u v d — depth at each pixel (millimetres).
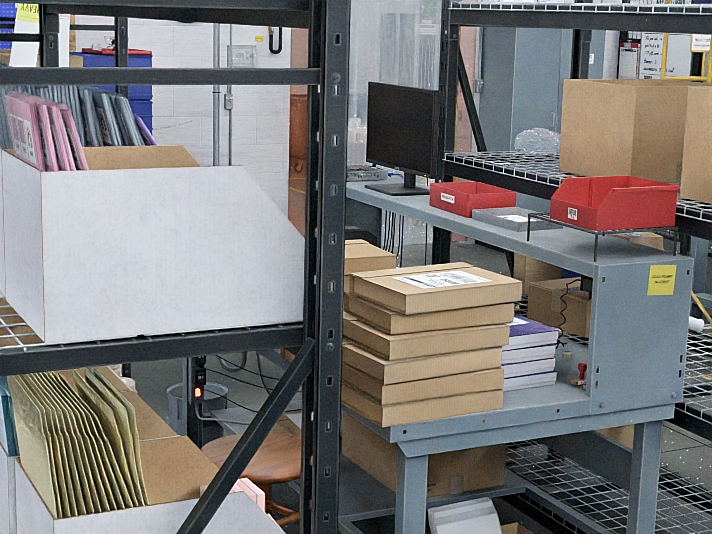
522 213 3960
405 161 4395
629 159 3777
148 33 8406
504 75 9295
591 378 3296
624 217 3306
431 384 3080
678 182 3788
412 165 4351
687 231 3405
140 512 1982
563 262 3381
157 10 2632
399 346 3019
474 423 3158
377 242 5031
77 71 1748
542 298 4283
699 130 3468
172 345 1945
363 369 3099
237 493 2051
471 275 3230
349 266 3711
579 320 4130
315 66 1949
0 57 6035
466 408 3140
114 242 1880
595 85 3897
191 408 4762
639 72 9863
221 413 4717
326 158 1922
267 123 8903
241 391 5897
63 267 1854
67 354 1874
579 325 4132
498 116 9404
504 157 4606
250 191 1961
